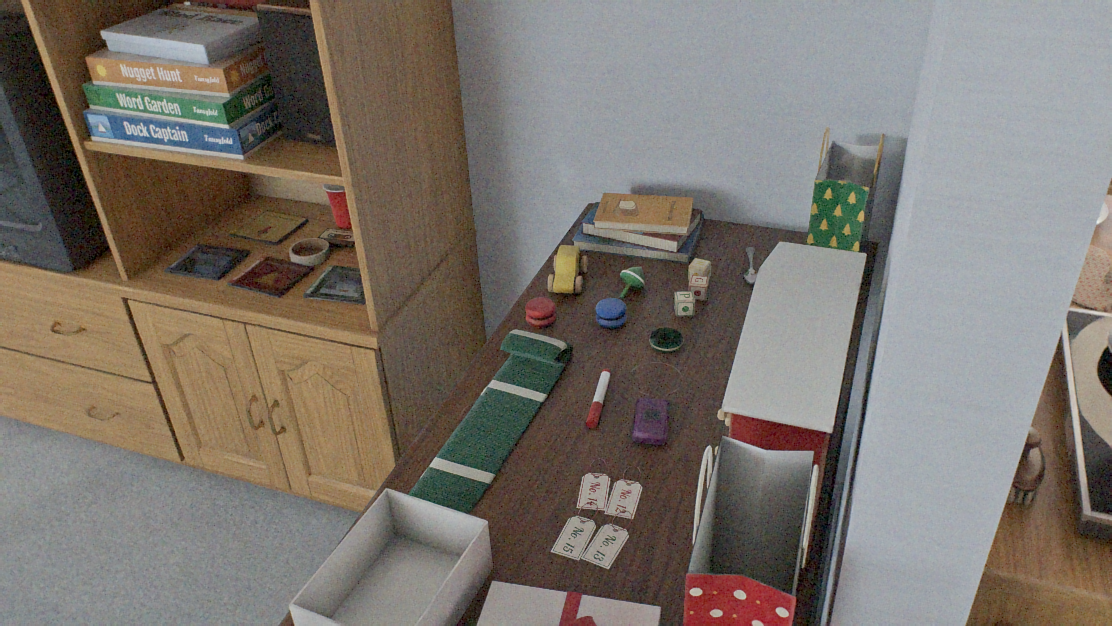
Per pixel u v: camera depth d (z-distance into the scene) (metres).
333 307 1.930
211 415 2.184
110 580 2.142
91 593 2.113
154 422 2.284
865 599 0.912
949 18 0.604
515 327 1.633
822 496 1.266
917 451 0.794
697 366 1.518
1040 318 0.689
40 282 2.136
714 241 1.855
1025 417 0.739
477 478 1.315
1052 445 1.188
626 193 2.010
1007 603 1.058
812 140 1.797
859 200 1.565
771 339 1.087
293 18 1.648
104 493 2.381
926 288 0.709
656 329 1.583
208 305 1.962
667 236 1.779
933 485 0.807
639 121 1.906
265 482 2.254
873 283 1.916
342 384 1.960
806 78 1.736
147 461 2.476
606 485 1.299
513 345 1.497
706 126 1.860
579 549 1.205
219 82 1.724
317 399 2.009
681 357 1.540
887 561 0.874
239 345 2.001
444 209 2.037
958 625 0.886
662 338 1.580
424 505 1.172
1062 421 1.225
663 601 1.132
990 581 1.034
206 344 2.054
